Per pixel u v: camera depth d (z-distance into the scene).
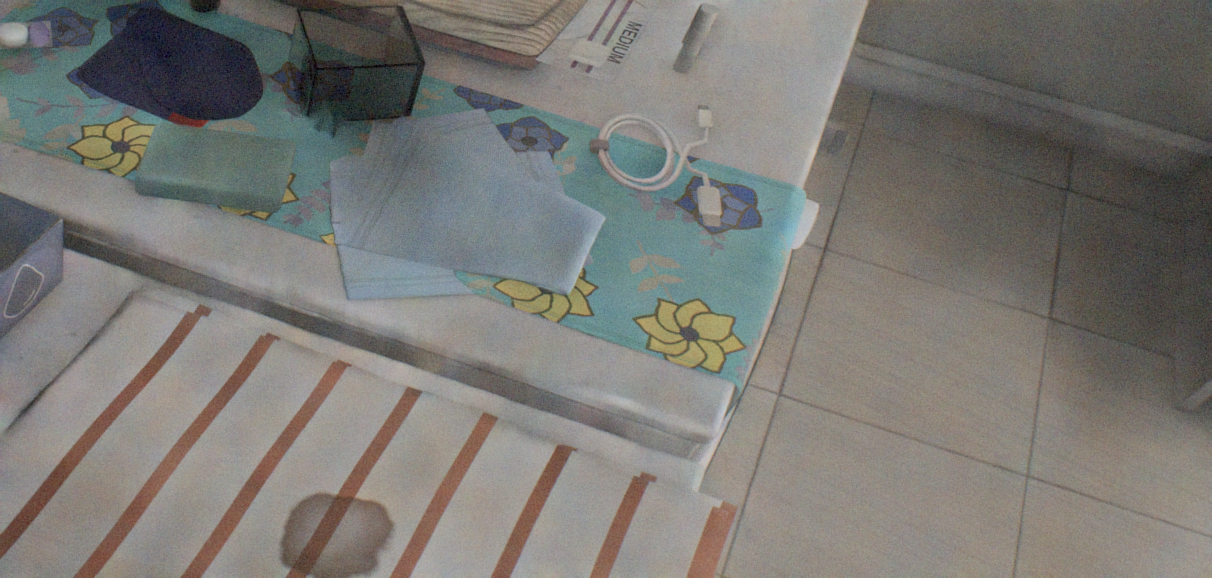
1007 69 2.566
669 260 1.096
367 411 0.961
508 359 1.011
